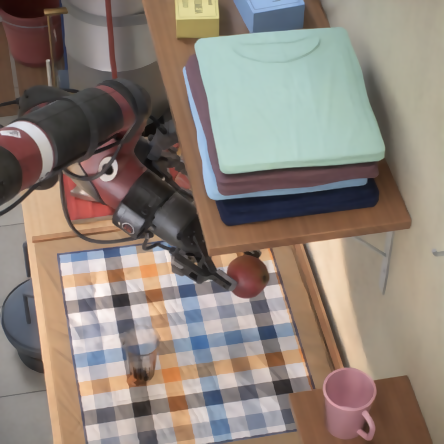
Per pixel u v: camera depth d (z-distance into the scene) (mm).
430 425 1958
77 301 2499
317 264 2579
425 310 1905
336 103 1903
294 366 2399
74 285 2528
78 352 2414
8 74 3864
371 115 1883
